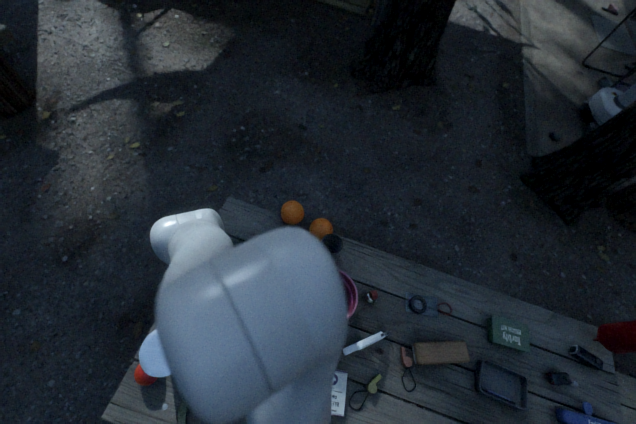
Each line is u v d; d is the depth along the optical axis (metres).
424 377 0.818
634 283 1.949
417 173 2.172
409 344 0.854
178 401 0.725
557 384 0.825
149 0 2.760
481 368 0.819
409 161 2.221
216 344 0.145
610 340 0.843
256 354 0.153
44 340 1.406
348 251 0.968
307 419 0.266
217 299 0.155
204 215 0.448
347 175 2.087
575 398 0.840
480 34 3.194
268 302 0.159
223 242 0.326
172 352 0.144
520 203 2.159
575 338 0.922
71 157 1.882
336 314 0.175
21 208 1.692
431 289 0.941
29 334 1.411
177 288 0.164
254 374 0.151
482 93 2.713
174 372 0.144
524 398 0.804
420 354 0.801
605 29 3.582
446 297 0.934
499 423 0.787
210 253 0.294
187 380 0.141
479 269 1.862
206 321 0.148
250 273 0.167
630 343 0.799
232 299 0.156
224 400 0.145
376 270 0.948
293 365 0.165
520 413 0.805
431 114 2.492
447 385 0.815
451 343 0.825
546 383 0.849
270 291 0.162
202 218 0.408
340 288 0.180
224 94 2.305
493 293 0.960
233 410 0.151
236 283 0.162
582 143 1.933
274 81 2.452
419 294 0.928
